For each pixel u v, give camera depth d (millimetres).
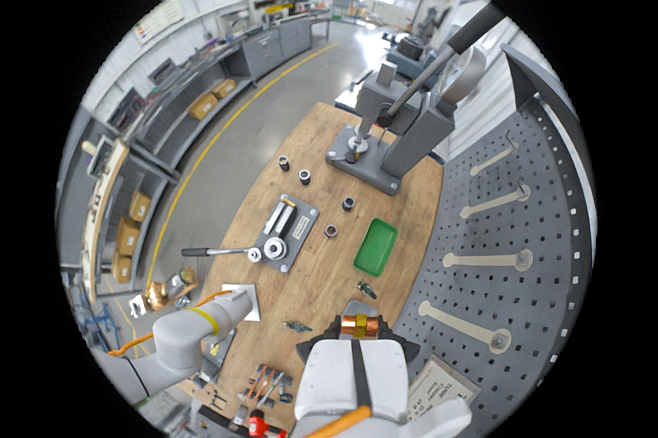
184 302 1068
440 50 1022
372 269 469
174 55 596
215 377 321
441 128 236
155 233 1231
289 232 468
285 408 323
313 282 454
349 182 525
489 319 145
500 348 86
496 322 127
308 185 513
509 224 185
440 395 115
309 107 1675
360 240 489
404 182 542
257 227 475
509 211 192
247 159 1482
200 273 1218
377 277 469
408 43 516
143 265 1120
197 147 1486
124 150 511
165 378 63
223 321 249
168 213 1298
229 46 833
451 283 297
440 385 135
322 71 1890
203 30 615
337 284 458
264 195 497
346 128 514
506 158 216
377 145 508
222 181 1419
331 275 462
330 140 555
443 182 530
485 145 309
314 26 2656
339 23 2911
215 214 1348
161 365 79
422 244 500
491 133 279
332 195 512
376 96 253
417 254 491
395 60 650
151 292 720
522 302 95
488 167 288
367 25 3046
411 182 544
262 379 358
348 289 456
